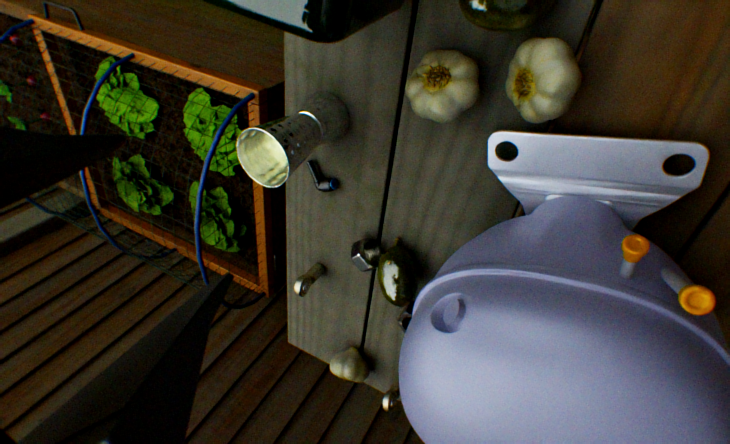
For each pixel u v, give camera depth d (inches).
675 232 11.79
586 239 10.14
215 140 33.15
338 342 21.71
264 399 43.63
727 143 10.26
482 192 13.82
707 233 11.45
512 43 11.23
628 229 11.88
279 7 8.07
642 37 9.95
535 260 9.83
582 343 8.23
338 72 13.96
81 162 5.87
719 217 11.13
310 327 22.16
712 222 11.26
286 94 15.35
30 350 45.07
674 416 7.67
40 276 52.33
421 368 9.86
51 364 44.16
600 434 8.11
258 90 34.96
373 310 19.22
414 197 15.12
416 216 15.50
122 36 41.77
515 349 8.69
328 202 17.11
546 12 9.84
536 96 10.23
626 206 11.42
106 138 5.93
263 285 48.54
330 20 8.02
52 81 47.00
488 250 10.71
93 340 46.59
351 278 18.79
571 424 8.31
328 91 14.50
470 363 9.12
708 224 11.34
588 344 8.19
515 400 8.74
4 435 3.68
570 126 11.62
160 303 51.09
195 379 5.25
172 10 50.29
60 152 5.20
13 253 55.22
